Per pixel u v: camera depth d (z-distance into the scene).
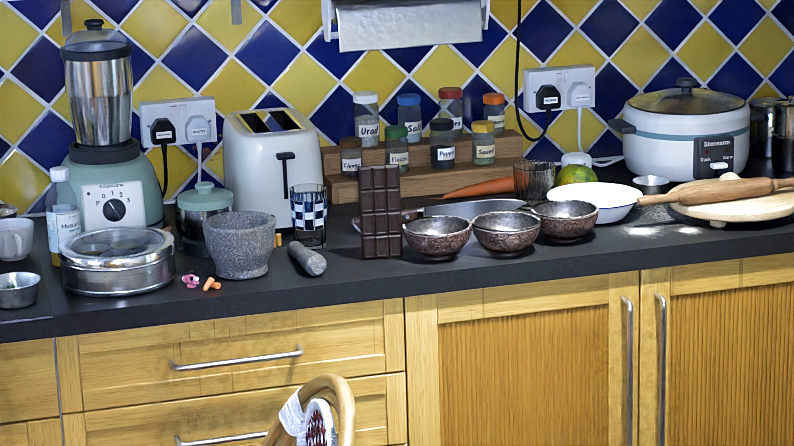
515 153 3.505
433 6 3.274
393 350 2.974
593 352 3.080
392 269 2.963
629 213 3.247
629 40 3.580
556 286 3.022
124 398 2.872
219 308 2.859
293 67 3.412
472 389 3.039
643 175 3.425
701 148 3.329
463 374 3.026
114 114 3.122
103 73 3.088
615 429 3.130
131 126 3.361
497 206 3.176
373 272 2.951
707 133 3.345
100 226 3.106
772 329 3.164
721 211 3.107
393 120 3.496
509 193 3.409
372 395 2.993
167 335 2.862
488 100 3.475
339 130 3.471
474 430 3.061
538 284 3.011
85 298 2.866
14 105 3.292
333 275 2.942
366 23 3.246
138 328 2.846
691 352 3.132
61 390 2.840
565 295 3.031
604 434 3.133
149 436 2.907
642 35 3.584
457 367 3.020
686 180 3.380
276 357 2.880
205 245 3.059
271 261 3.029
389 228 3.001
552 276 3.001
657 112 3.371
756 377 3.182
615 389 3.108
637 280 3.059
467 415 3.051
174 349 2.877
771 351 3.176
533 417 3.085
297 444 2.691
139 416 2.888
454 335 3.001
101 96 3.099
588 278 3.033
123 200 3.114
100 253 2.953
